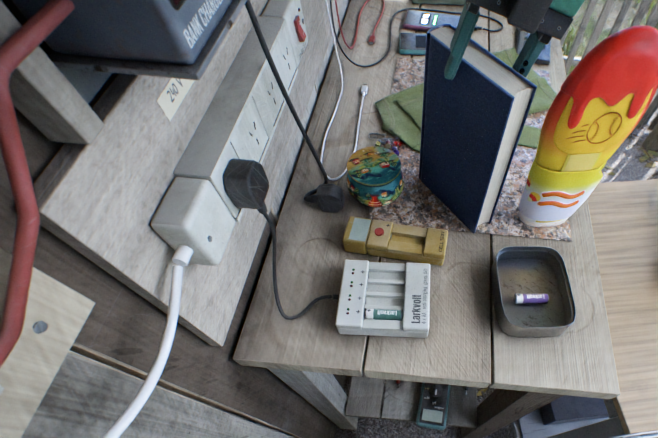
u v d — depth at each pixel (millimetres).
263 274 548
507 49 815
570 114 420
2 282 200
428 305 495
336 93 751
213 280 405
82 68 228
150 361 351
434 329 518
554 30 362
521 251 553
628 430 604
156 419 365
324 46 709
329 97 744
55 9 191
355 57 810
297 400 820
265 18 445
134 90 276
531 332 503
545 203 545
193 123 347
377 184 551
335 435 1299
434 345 507
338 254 570
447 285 552
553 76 806
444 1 919
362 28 864
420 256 549
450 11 916
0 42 180
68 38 217
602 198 837
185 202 310
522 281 557
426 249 541
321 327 513
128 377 324
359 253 572
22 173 185
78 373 275
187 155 335
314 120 710
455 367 493
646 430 604
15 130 179
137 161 285
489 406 876
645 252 772
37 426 249
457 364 495
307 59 626
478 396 1372
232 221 368
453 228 598
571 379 492
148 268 307
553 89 785
